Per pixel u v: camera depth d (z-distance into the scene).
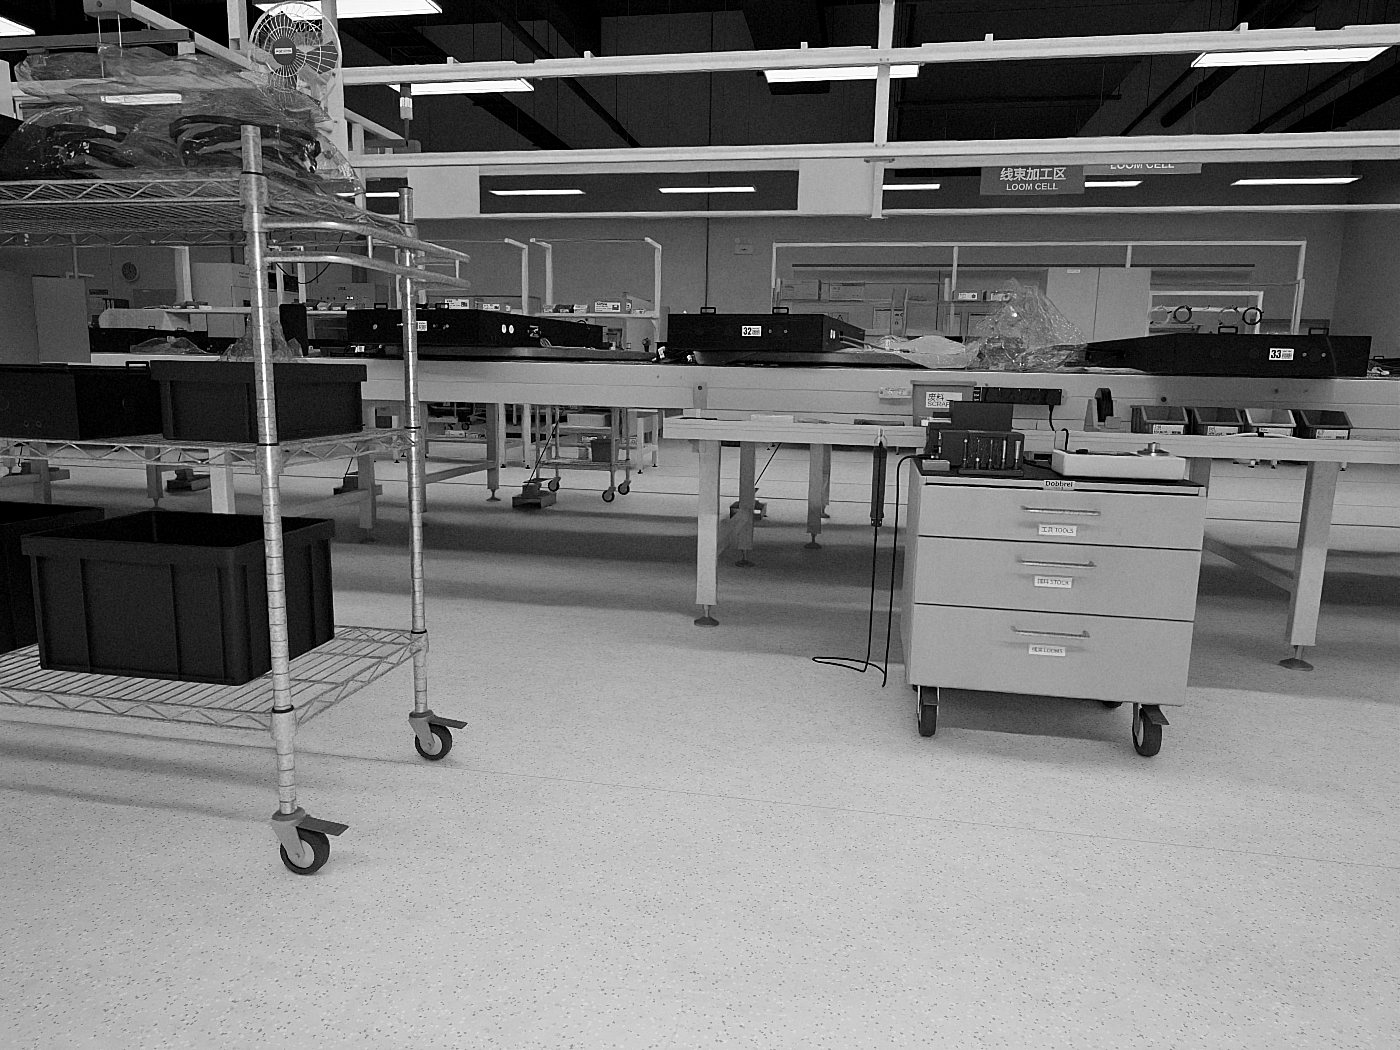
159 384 1.360
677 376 2.654
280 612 1.326
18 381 1.336
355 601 2.985
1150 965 1.215
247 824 1.534
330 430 1.506
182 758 1.783
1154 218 11.130
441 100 12.531
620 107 12.101
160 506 4.823
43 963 1.172
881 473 2.280
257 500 5.103
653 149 2.979
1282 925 1.311
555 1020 1.089
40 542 1.462
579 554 3.815
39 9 10.278
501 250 12.704
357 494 3.827
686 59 2.916
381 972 1.168
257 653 1.492
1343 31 2.576
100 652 1.488
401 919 1.281
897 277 11.789
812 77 7.238
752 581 3.391
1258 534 4.684
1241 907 1.354
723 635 2.691
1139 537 1.780
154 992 1.123
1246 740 1.986
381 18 7.491
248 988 1.133
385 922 1.273
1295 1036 1.089
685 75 11.885
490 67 3.036
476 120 12.485
